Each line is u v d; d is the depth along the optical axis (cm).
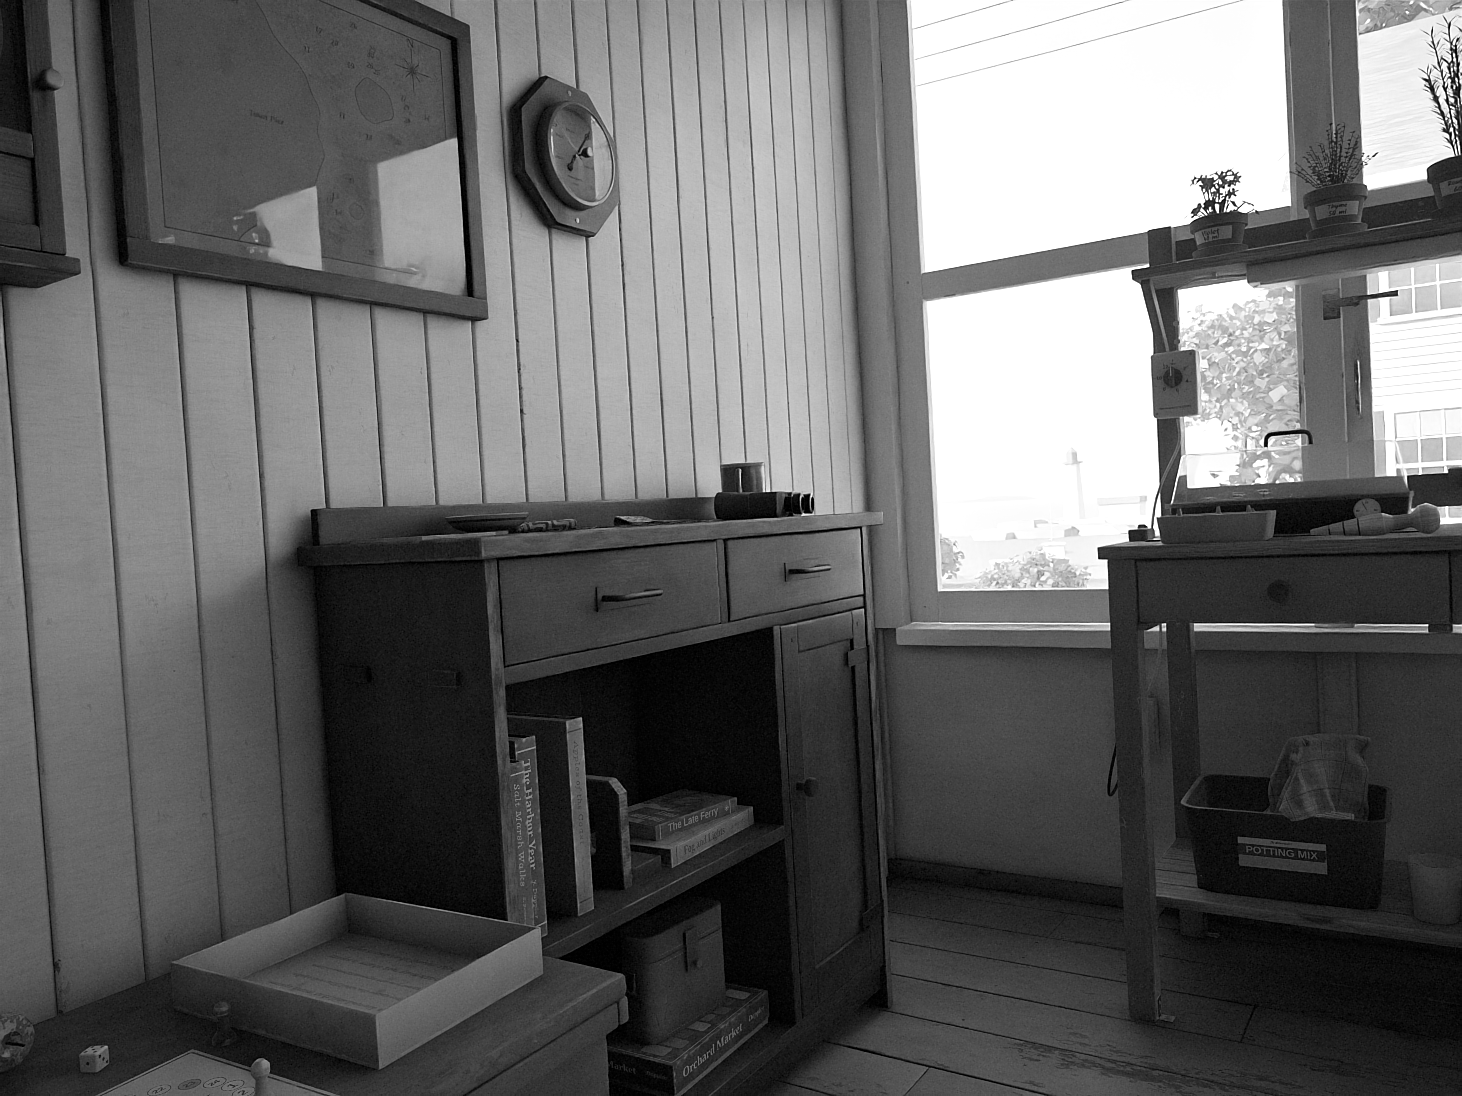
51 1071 91.3
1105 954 215.1
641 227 194.8
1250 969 204.6
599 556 135.6
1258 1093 162.6
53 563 112.1
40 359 111.7
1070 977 205.7
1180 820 220.8
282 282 132.4
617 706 181.7
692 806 165.5
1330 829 177.9
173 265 121.2
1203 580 178.1
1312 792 181.0
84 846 113.8
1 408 108.6
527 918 125.2
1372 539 163.7
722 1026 161.1
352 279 140.8
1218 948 214.8
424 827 127.2
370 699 131.2
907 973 211.6
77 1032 98.4
